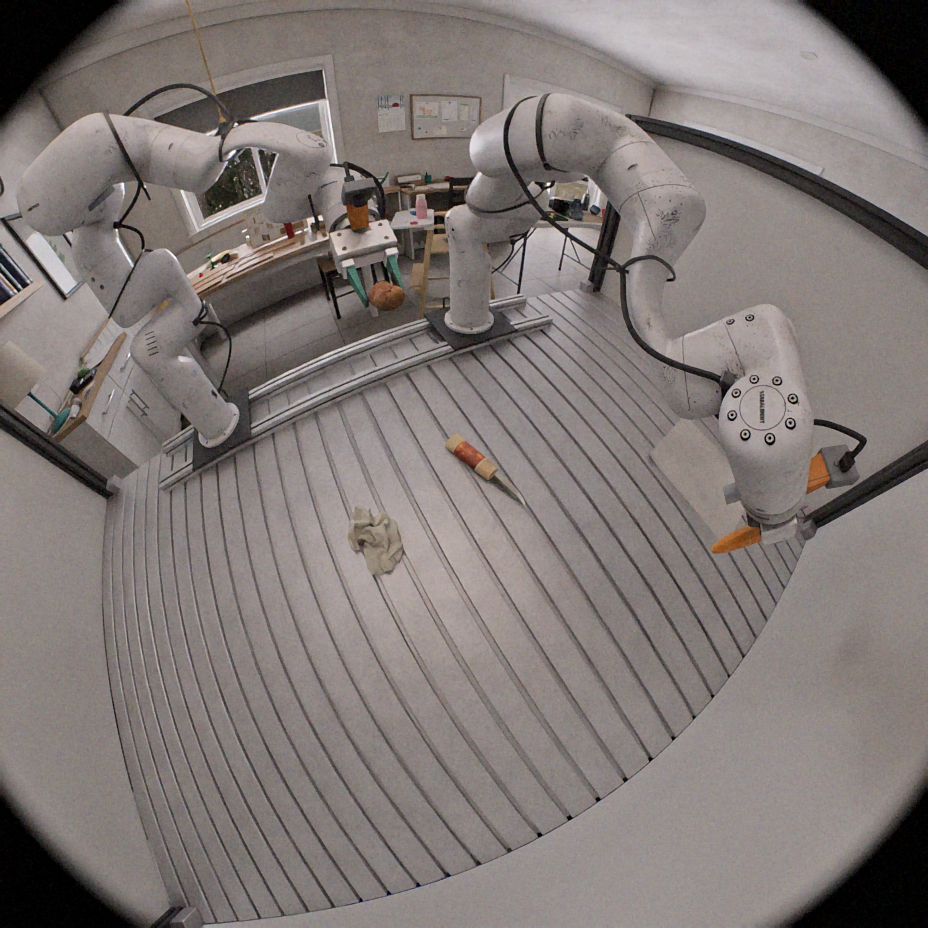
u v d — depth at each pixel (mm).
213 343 2171
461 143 2131
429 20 873
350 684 380
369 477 583
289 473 571
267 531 512
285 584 458
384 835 229
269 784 255
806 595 324
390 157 2026
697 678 355
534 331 802
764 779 116
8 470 196
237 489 554
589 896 99
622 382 711
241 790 238
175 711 288
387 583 471
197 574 446
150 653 337
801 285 336
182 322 370
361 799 266
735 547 247
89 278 188
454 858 209
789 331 125
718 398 186
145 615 377
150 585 414
